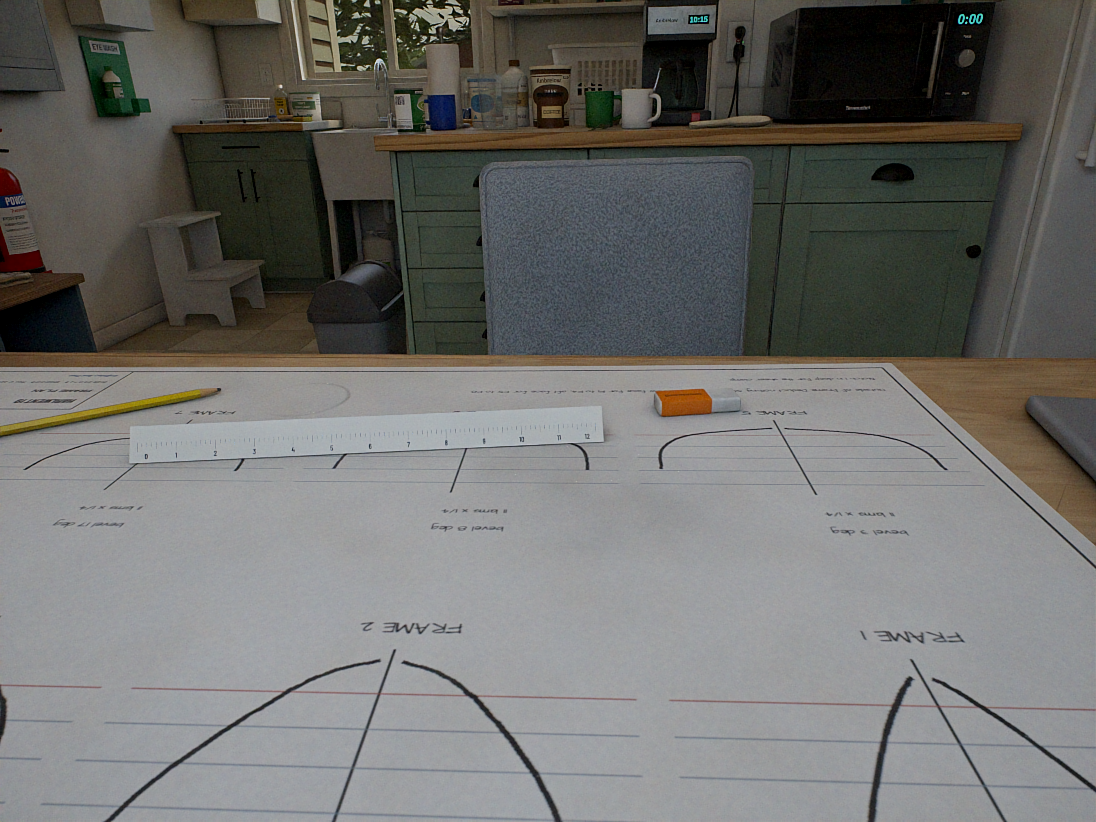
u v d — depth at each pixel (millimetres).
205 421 544
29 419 554
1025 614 324
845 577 352
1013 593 338
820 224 1861
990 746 259
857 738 263
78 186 3057
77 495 443
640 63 3516
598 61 3813
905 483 435
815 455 471
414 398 578
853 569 357
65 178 2984
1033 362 626
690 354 1182
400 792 247
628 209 1104
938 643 308
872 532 387
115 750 265
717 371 618
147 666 305
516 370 633
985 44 1818
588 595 343
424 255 1972
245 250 3981
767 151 1802
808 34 1839
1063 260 1700
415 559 373
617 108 2193
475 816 238
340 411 556
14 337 2604
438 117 2062
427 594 346
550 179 1087
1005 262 1820
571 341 1162
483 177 1086
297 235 3925
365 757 260
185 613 337
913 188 1810
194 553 382
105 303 3229
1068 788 243
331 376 629
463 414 493
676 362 645
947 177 1801
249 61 4131
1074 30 1571
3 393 606
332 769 256
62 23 2958
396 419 491
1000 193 1846
